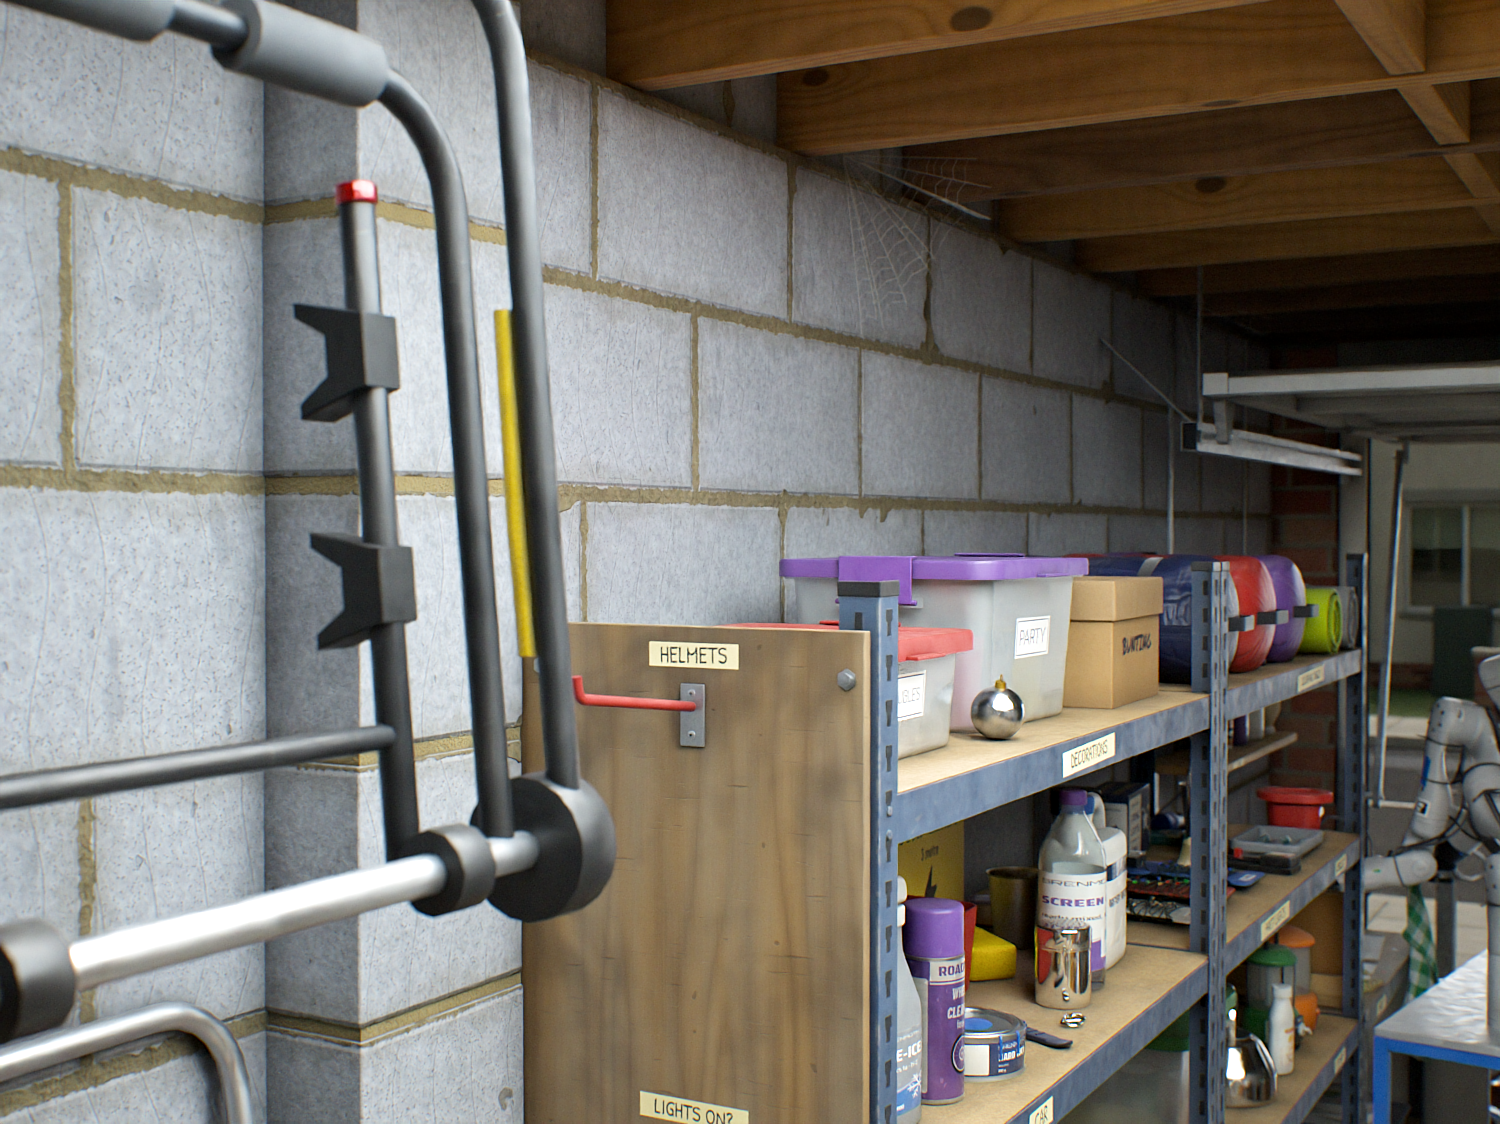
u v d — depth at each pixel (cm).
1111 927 232.6
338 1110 143.3
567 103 184.0
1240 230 318.8
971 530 282.1
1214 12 201.6
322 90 99.0
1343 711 458.6
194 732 140.2
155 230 136.2
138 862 135.3
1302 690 288.4
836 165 245.6
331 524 143.0
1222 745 242.5
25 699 126.2
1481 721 363.5
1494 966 334.3
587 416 187.7
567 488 184.6
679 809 153.0
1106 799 308.0
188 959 84.7
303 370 144.0
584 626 157.7
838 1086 145.6
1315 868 302.4
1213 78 201.8
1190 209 283.3
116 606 133.3
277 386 145.5
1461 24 188.4
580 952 158.4
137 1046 135.3
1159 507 373.9
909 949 178.6
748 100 223.7
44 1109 127.8
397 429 145.5
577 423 186.1
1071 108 210.2
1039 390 309.0
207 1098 141.6
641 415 197.0
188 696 139.6
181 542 138.8
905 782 155.2
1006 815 296.8
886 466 253.7
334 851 143.0
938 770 163.0
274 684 146.4
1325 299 388.7
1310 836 324.0
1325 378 300.3
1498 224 284.3
